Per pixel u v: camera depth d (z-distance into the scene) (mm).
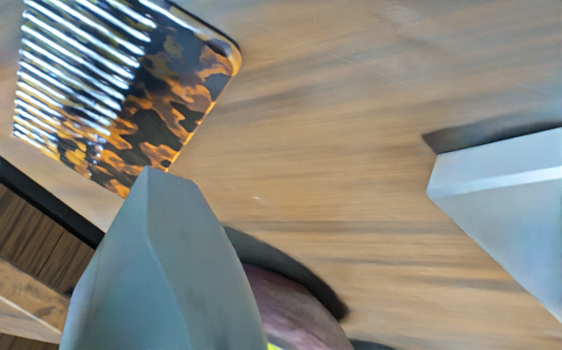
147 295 136
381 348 309
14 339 2451
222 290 135
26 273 592
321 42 149
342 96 162
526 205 147
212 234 148
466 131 156
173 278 131
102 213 295
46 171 277
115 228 167
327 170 194
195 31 156
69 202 299
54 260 2585
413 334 279
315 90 164
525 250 163
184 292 130
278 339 240
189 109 184
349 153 182
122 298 145
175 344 126
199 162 219
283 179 208
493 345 257
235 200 234
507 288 214
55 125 227
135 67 177
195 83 173
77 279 2651
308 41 150
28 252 2510
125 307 144
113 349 149
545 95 137
